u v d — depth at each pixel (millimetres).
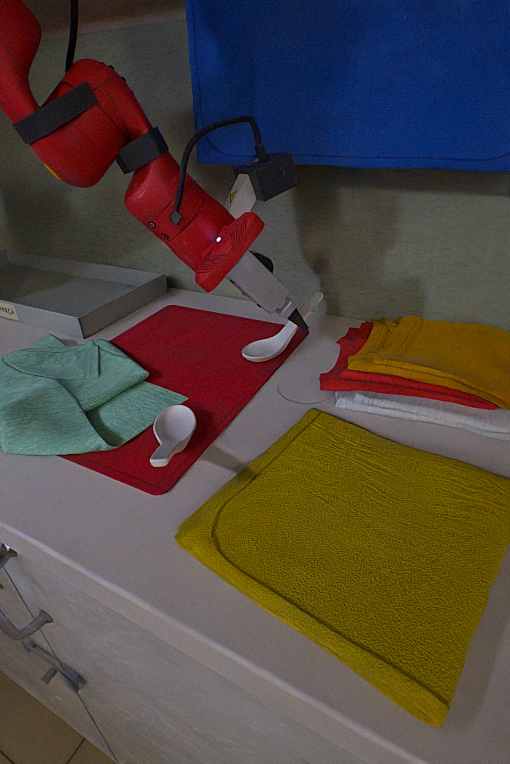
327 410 473
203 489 385
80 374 534
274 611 281
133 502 376
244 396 498
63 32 667
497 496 339
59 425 441
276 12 455
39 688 862
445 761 222
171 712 476
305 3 441
